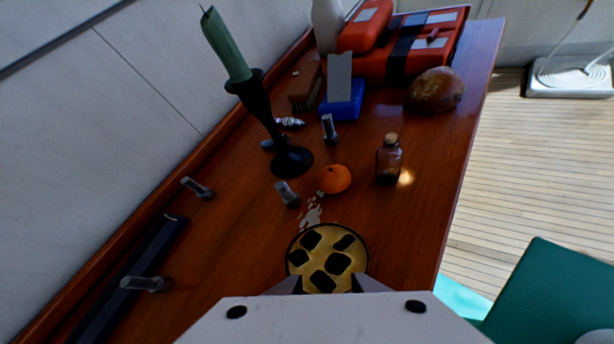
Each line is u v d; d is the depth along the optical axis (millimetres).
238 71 242
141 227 412
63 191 319
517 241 1027
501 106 1472
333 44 560
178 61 394
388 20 505
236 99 528
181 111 426
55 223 322
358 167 369
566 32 1378
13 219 287
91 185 344
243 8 469
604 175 1083
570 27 1352
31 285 322
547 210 1065
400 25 477
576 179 1106
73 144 312
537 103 1410
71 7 269
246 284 309
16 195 282
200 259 352
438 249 269
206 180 454
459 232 1114
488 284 968
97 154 338
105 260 378
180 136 440
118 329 322
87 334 313
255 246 338
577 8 1274
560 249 345
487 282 972
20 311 320
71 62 286
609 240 941
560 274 329
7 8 233
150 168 411
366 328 53
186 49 399
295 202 341
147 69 358
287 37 608
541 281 330
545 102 1399
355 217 321
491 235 1069
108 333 320
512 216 1090
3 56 240
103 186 358
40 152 288
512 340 304
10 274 300
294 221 344
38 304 335
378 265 277
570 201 1060
